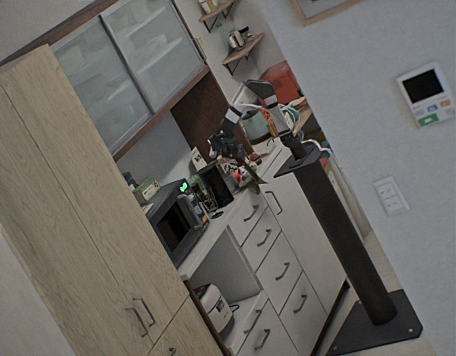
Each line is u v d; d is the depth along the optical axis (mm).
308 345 5256
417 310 3362
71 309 3855
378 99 3113
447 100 3022
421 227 3240
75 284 3921
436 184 3167
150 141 5558
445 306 3326
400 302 5433
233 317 4842
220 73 6550
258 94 5013
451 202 3176
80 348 3827
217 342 4624
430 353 4839
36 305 3786
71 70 4754
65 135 4169
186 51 5653
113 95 4887
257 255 5114
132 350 4083
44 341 3844
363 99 3128
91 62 4821
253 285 5055
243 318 4874
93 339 3906
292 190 5678
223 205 5129
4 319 3860
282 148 5911
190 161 5841
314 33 3091
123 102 5463
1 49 4789
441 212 3199
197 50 5626
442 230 3222
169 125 5776
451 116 3042
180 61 5688
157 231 4565
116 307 4086
